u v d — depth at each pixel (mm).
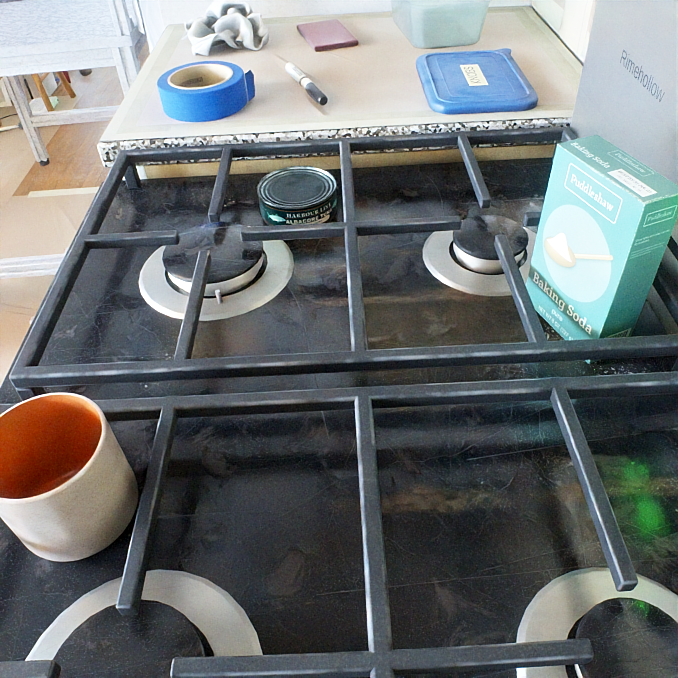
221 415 420
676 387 411
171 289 572
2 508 330
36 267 1722
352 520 395
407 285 566
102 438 352
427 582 363
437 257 589
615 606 322
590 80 631
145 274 592
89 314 557
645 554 367
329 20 975
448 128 708
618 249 411
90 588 369
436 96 734
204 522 399
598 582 353
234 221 658
